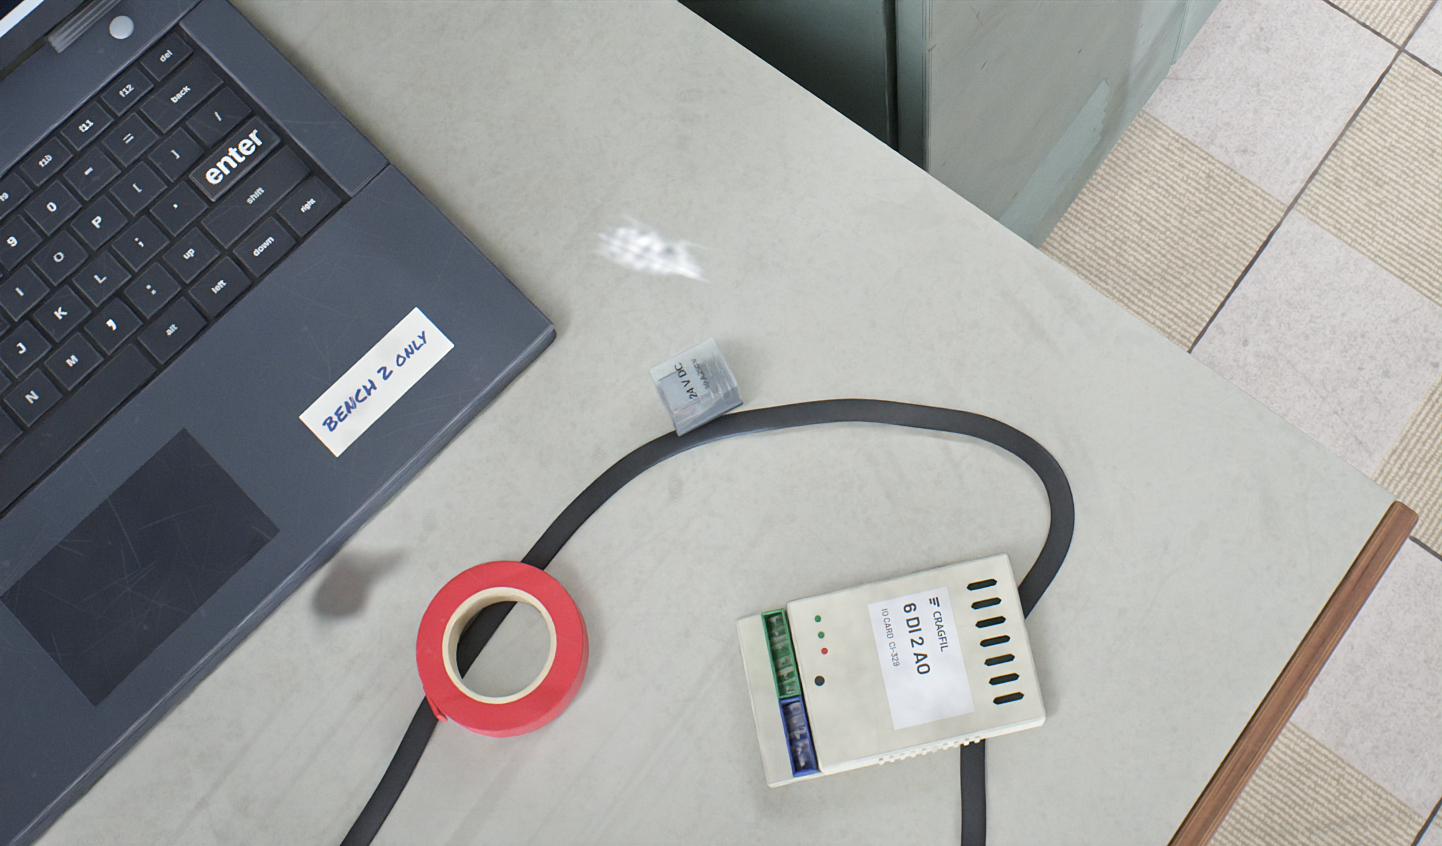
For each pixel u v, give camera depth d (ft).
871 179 3.377
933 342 3.292
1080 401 3.259
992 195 4.829
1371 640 5.706
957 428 3.237
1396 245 6.054
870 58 3.836
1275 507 3.204
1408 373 5.936
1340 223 6.077
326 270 3.269
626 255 3.341
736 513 3.211
